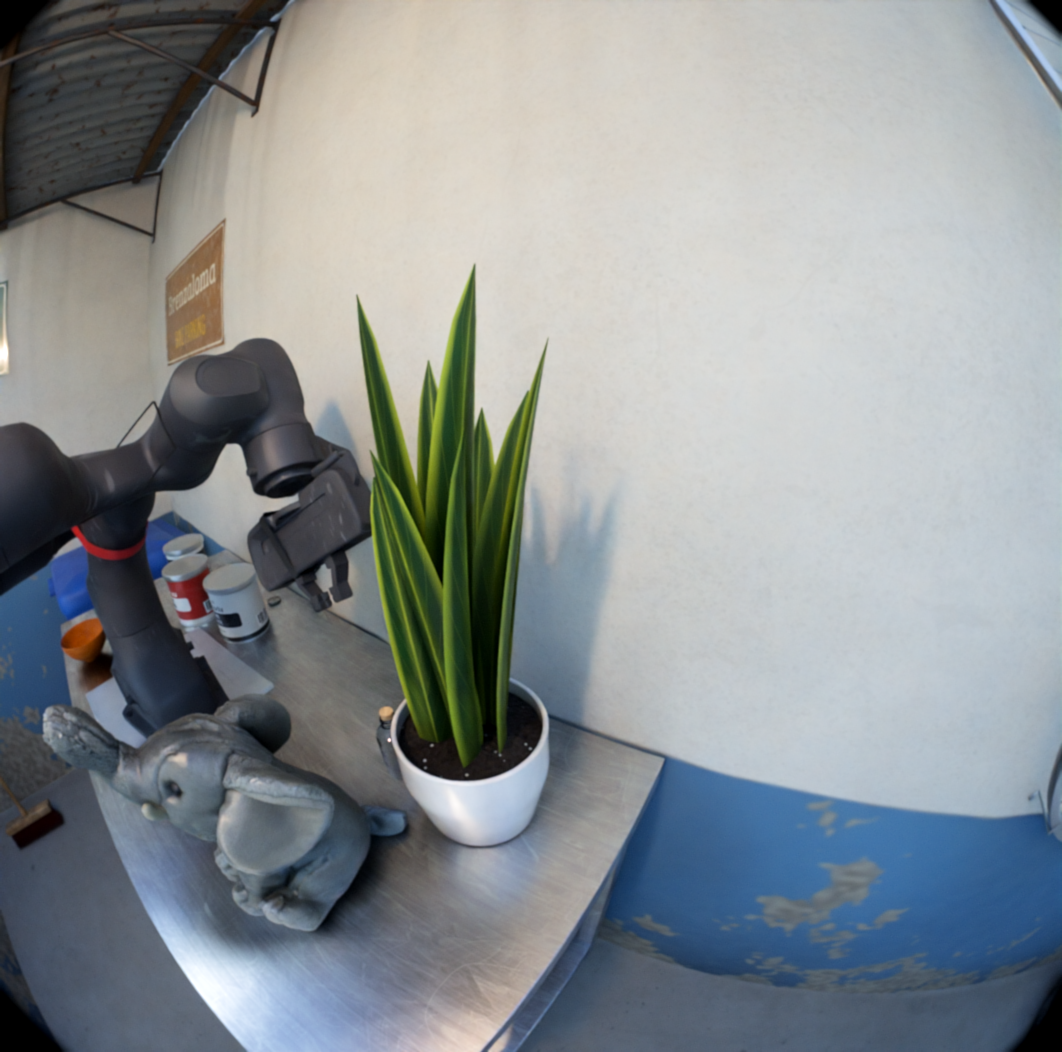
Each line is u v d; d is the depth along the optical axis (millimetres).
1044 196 105
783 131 229
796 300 283
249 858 215
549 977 586
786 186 250
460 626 287
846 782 370
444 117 368
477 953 257
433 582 282
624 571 444
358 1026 167
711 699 435
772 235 273
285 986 185
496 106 336
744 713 418
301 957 220
